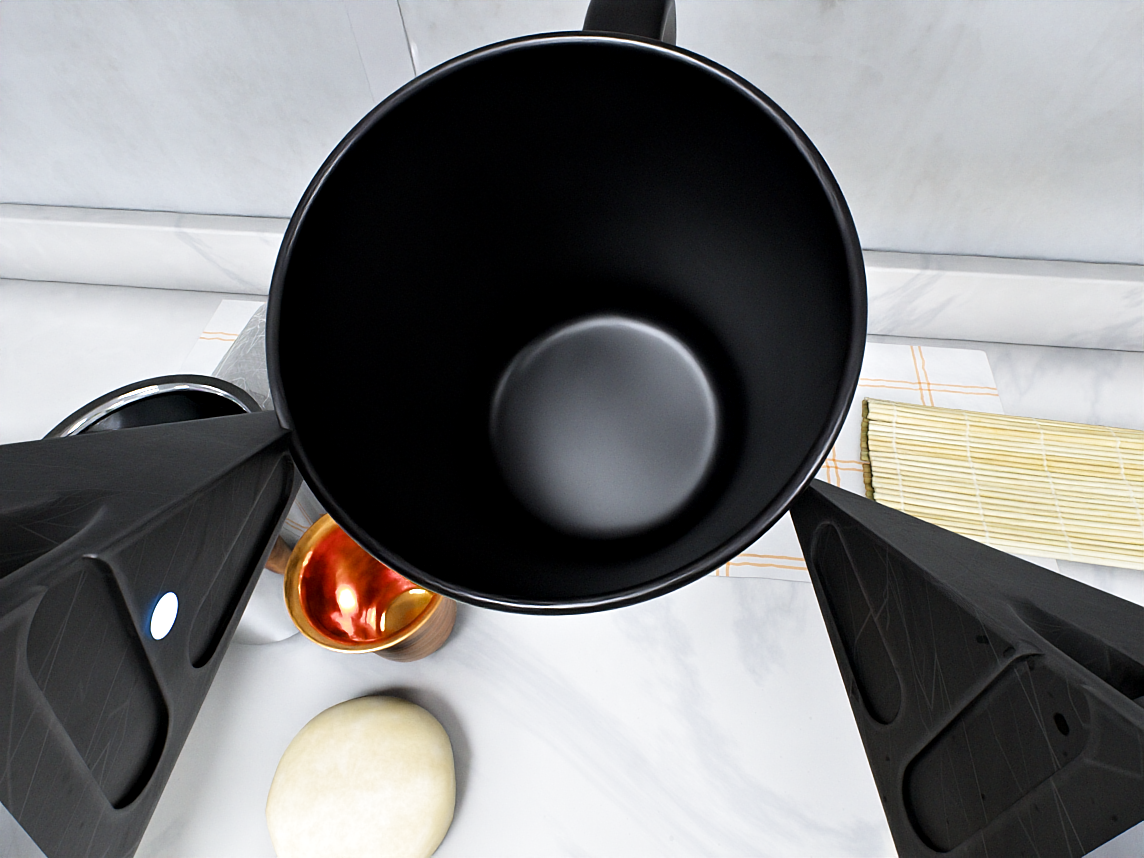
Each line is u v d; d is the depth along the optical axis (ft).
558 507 0.555
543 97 0.314
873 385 1.561
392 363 0.394
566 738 1.128
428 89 0.288
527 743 1.125
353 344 0.346
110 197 1.656
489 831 1.051
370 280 0.350
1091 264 1.462
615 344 0.571
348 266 0.326
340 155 0.285
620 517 0.547
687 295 0.497
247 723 1.153
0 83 1.410
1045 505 1.336
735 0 1.114
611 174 0.377
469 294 0.459
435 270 0.405
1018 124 1.241
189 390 1.010
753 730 1.129
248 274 1.720
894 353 1.618
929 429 1.448
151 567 0.170
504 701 1.166
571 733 1.133
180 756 1.125
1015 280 1.454
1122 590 1.259
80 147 1.532
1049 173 1.319
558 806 1.069
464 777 1.097
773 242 0.328
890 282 1.499
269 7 1.210
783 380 0.366
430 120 0.305
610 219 0.429
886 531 0.267
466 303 0.464
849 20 1.121
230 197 1.612
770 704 1.153
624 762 1.105
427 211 0.359
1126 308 1.488
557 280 0.518
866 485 1.390
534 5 1.156
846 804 1.062
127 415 1.015
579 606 0.241
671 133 0.322
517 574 0.327
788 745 1.114
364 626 1.198
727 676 1.182
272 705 1.170
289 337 0.285
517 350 0.575
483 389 0.565
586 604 0.241
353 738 1.017
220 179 1.567
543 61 0.290
